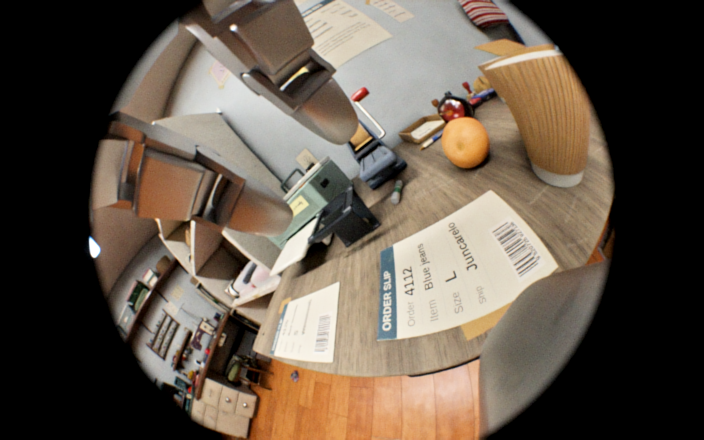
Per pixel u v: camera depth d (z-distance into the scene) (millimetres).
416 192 215
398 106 462
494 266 70
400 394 370
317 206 286
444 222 136
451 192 159
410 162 313
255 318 778
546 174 52
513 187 90
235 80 374
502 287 56
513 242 67
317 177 303
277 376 826
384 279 140
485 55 229
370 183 332
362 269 177
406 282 120
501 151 124
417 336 77
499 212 91
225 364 794
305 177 377
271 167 612
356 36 304
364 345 95
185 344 518
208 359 502
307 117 50
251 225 53
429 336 71
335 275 204
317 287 210
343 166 602
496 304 52
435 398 250
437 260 113
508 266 61
